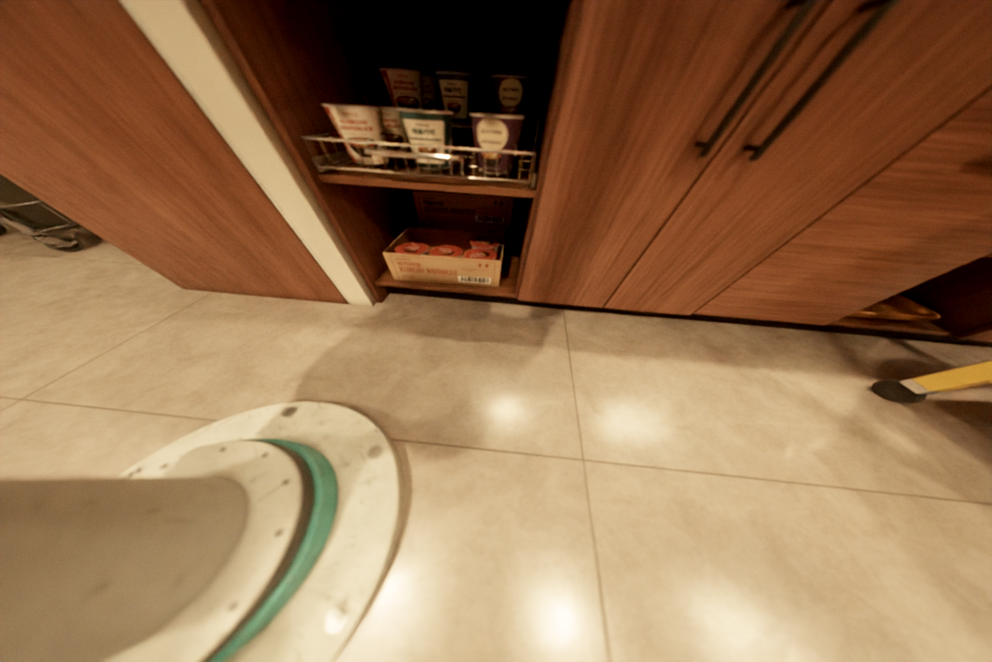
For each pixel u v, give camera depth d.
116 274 0.876
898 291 0.574
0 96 0.388
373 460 0.427
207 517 0.259
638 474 0.466
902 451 0.525
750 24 0.275
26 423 0.483
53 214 0.914
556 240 0.543
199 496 0.266
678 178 0.415
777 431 0.546
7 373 0.562
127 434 0.476
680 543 0.393
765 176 0.400
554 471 0.463
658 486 0.453
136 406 0.519
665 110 0.343
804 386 0.645
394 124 0.515
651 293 0.658
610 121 0.359
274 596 0.277
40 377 0.559
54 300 0.756
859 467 0.496
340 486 0.396
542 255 0.583
